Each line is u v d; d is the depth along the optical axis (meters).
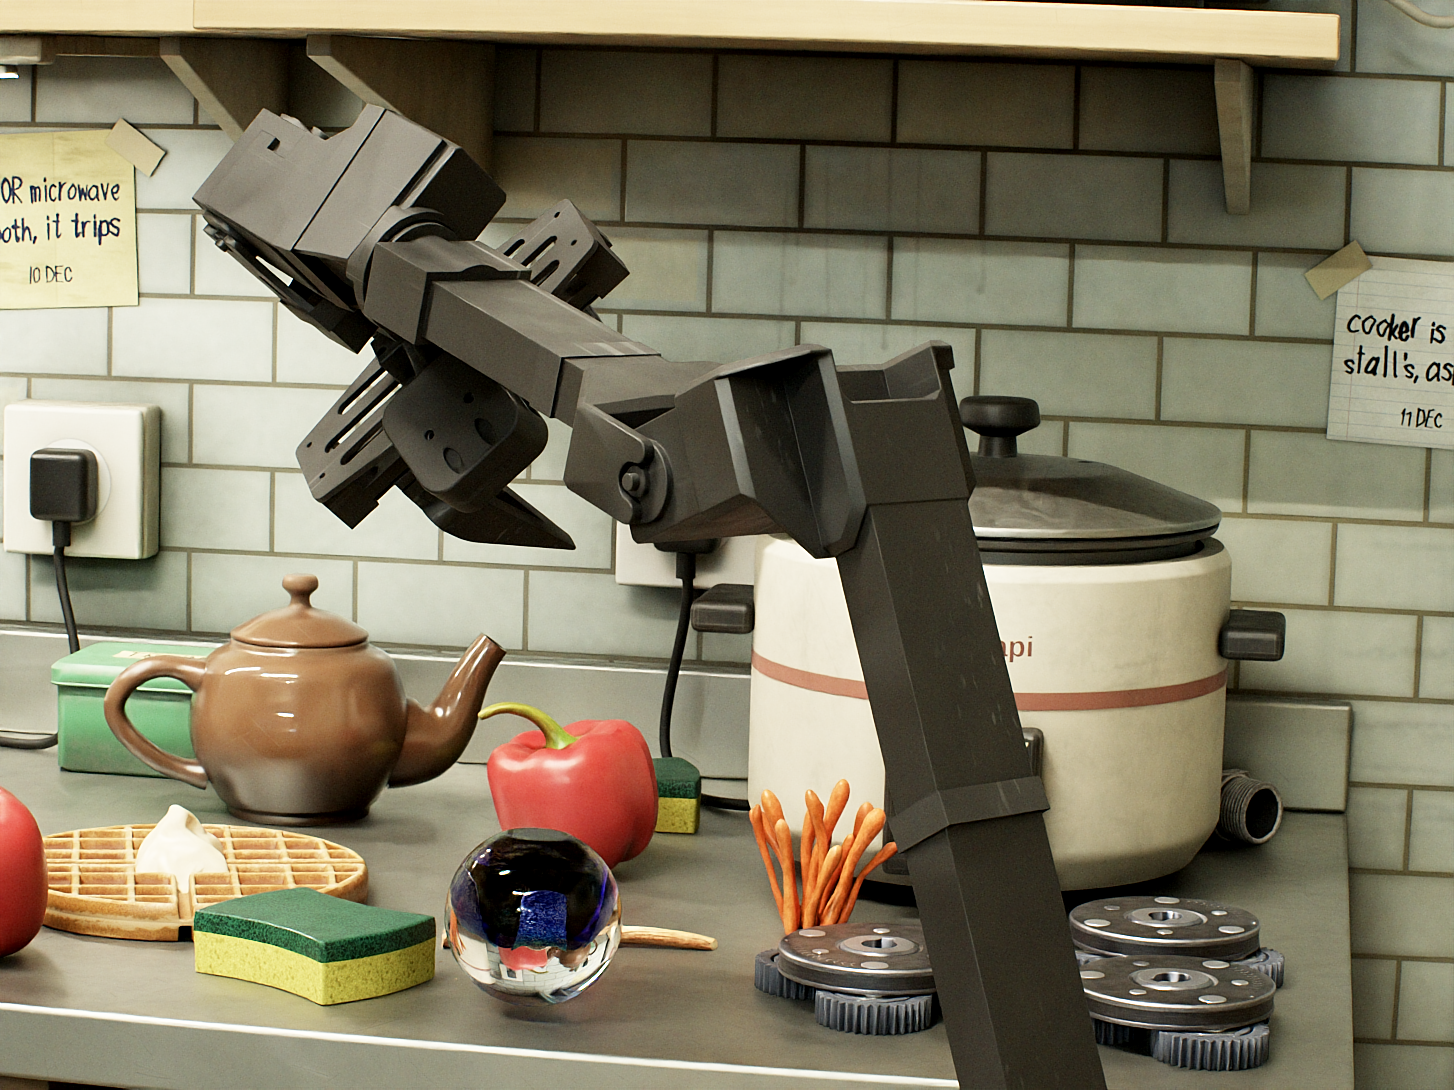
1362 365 1.905
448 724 1.850
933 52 1.842
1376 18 1.883
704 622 1.743
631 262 1.966
